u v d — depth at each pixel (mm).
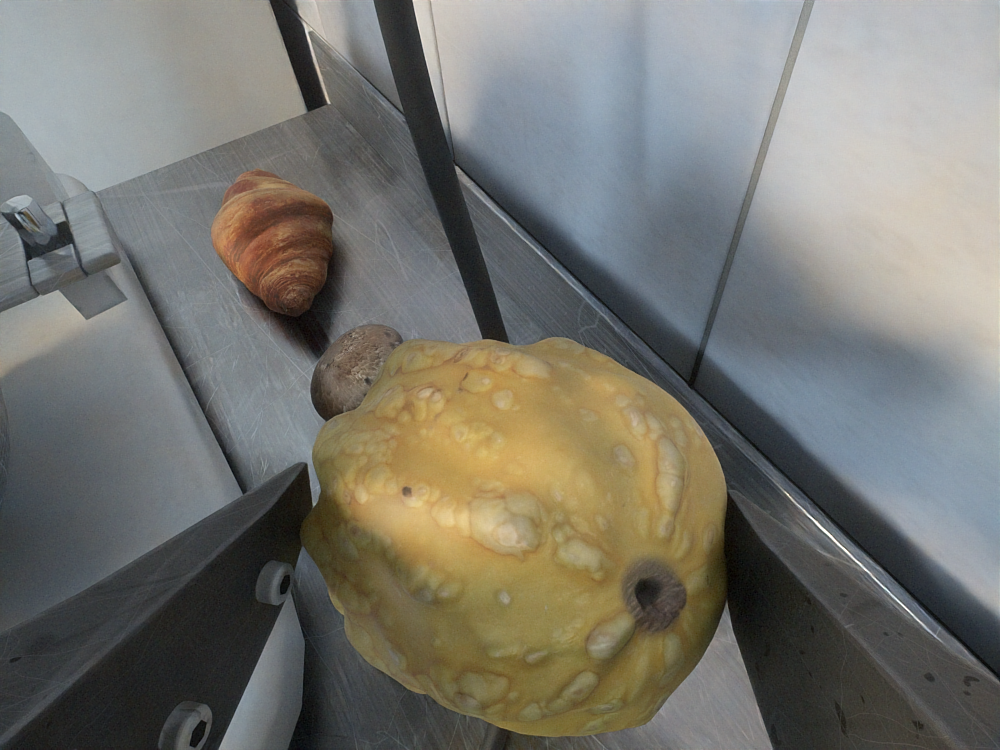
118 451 227
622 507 82
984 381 140
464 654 79
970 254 129
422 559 79
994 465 148
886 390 166
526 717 82
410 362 100
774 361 199
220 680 79
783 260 175
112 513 212
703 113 175
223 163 410
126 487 218
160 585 69
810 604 74
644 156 206
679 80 177
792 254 171
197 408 257
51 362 257
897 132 130
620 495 82
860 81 132
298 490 98
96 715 59
